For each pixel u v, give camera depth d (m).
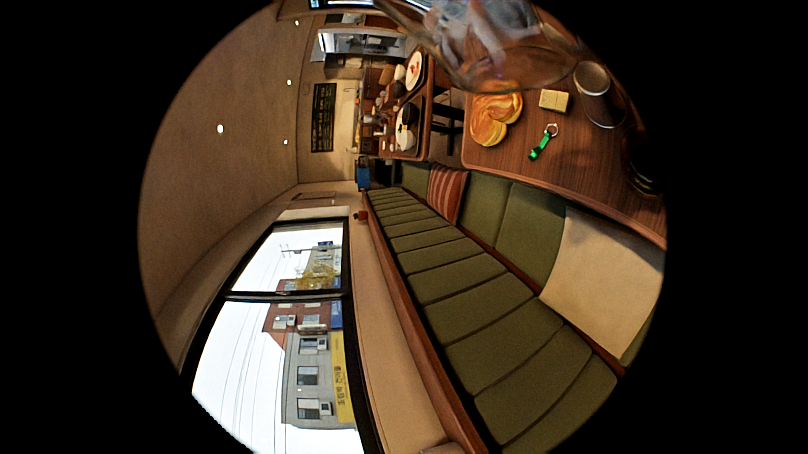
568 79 0.102
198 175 0.538
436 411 0.247
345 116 2.709
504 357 0.283
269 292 0.702
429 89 0.543
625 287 0.126
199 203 0.583
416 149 0.728
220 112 0.576
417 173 1.459
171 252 0.325
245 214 1.219
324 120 2.609
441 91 0.606
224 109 0.607
